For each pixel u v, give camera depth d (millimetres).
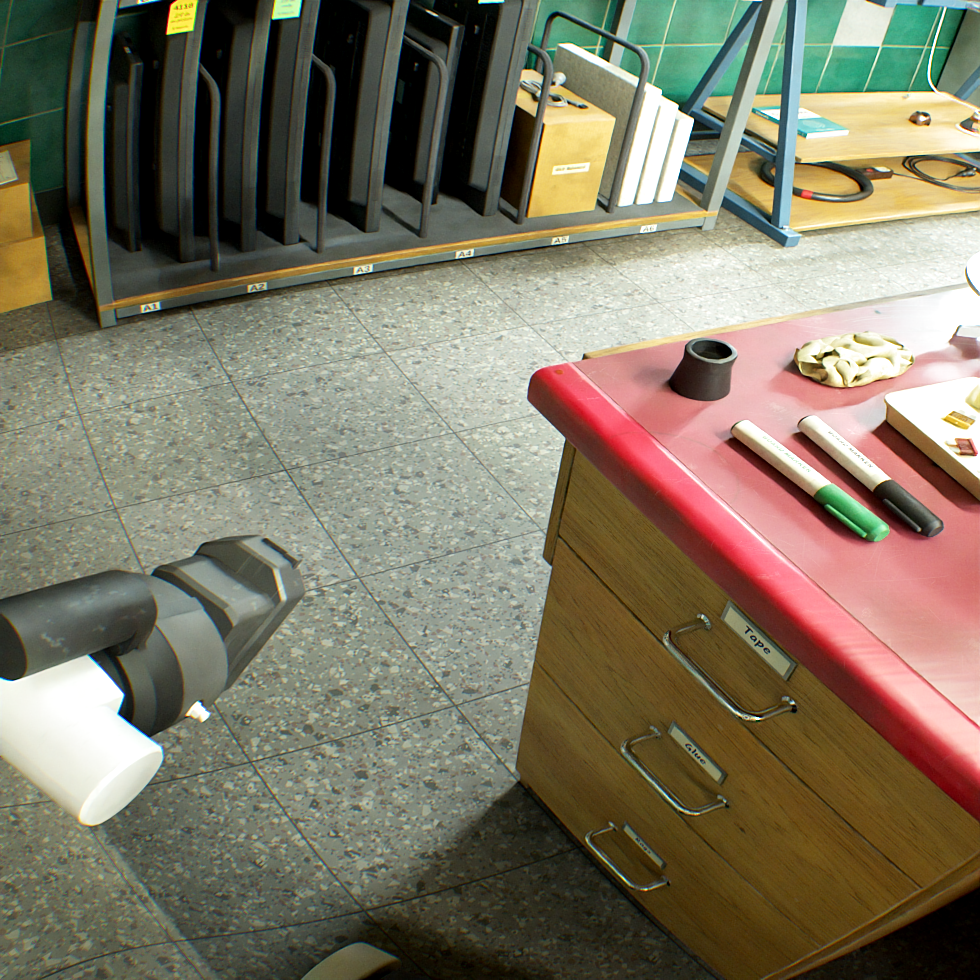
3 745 290
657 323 2331
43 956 833
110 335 1946
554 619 977
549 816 1284
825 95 3144
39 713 301
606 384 771
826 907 773
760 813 800
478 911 1125
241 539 499
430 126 2314
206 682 420
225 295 2092
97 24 1444
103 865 991
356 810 1223
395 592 1567
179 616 419
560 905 1160
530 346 2174
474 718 1400
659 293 2439
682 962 1108
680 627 749
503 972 1041
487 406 1987
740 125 2528
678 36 2928
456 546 1674
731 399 783
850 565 658
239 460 1734
